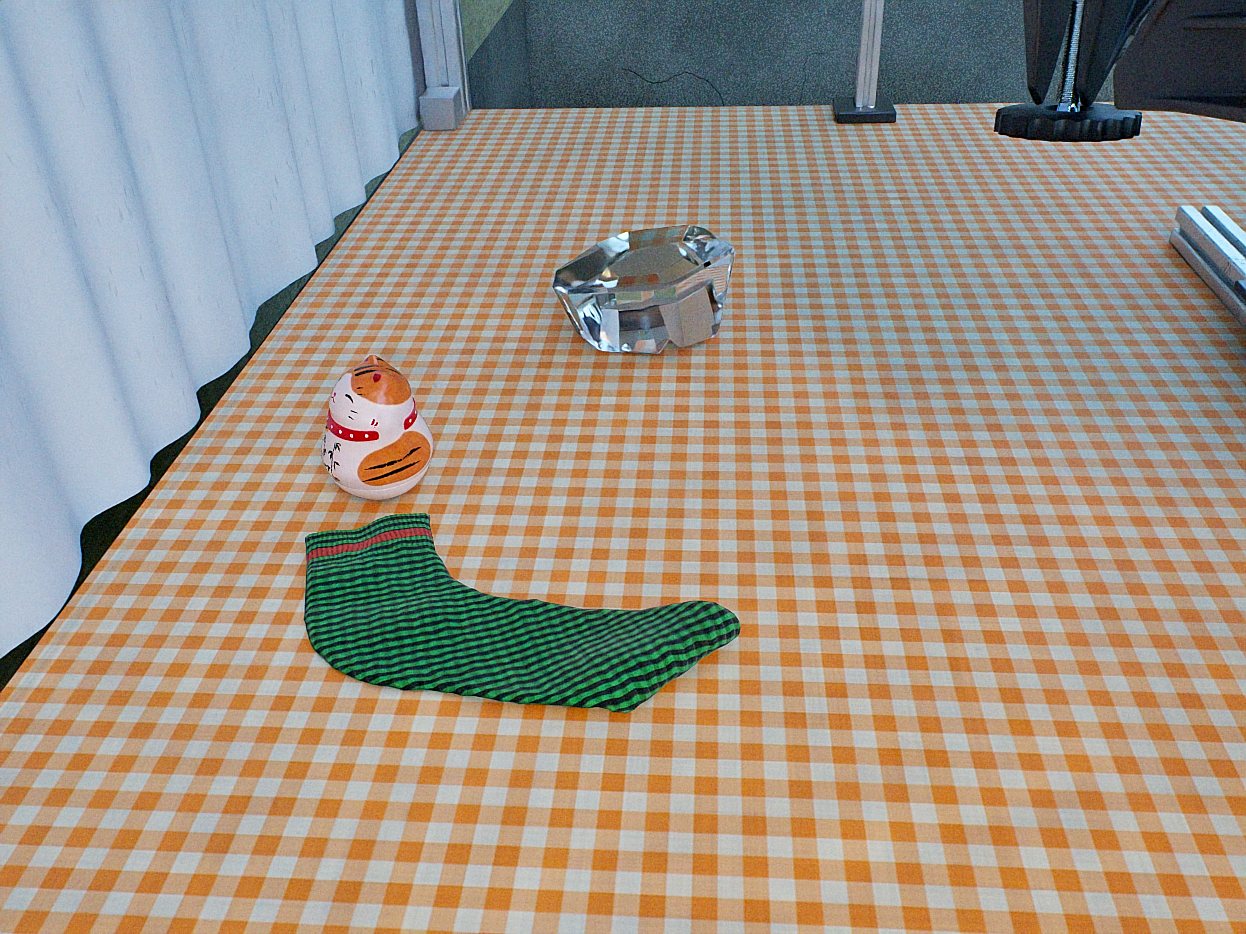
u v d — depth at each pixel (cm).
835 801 43.1
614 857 41.3
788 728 46.3
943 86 318.9
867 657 49.7
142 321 63.0
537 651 50.0
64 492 57.9
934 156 106.7
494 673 48.9
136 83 63.0
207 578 56.0
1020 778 43.7
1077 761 44.3
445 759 45.5
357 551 56.7
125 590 55.4
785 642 50.7
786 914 39.1
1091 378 69.9
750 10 311.4
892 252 87.6
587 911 39.4
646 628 49.9
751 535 57.5
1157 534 56.4
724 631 49.7
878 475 61.7
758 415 67.5
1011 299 79.8
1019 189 98.4
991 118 116.2
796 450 64.1
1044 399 68.0
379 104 105.2
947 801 42.9
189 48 70.3
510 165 108.6
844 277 84.0
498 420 68.0
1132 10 38.6
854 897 39.5
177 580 55.9
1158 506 58.4
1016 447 63.6
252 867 41.4
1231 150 105.3
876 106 117.1
